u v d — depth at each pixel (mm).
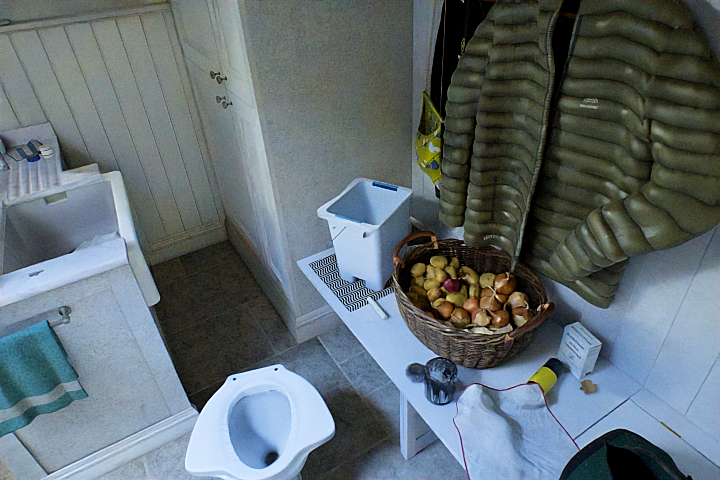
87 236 2041
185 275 2873
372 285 1918
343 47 1755
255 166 2039
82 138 2452
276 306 2531
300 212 2011
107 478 1847
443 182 1695
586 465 1081
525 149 1434
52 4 2178
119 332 1623
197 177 2872
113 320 1590
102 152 2530
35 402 1512
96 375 1657
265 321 2510
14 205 1879
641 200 1156
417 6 1801
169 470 1859
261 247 2448
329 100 1829
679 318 1305
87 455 1802
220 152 2583
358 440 1919
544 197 1435
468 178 1637
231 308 2608
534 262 1580
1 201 1827
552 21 1167
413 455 1844
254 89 1655
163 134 2650
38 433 1646
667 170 1087
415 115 2054
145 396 1813
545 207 1449
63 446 1726
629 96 1133
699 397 1334
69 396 1570
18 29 2088
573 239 1324
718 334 1226
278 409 1753
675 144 1056
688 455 1303
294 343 2370
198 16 2007
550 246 1497
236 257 2996
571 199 1374
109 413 1763
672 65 1026
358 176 2082
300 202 1986
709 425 1337
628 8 1058
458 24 1550
